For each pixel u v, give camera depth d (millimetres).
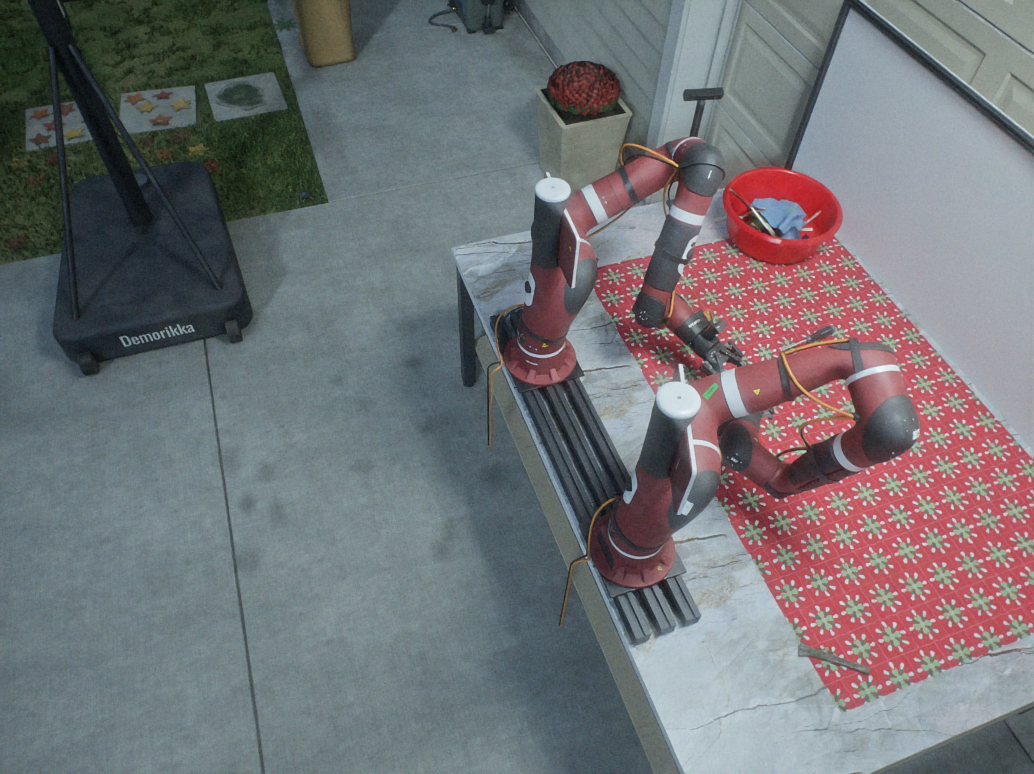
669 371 2306
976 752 2350
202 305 3104
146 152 3986
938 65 2145
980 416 2244
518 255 2593
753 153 3321
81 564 2615
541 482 2603
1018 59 2075
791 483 1821
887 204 2465
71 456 2872
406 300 3420
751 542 1970
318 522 2742
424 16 4956
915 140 2295
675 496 1491
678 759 1653
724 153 3539
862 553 1963
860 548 1971
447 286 3482
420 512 2780
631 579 1838
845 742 1685
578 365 2249
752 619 1847
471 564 2664
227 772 2243
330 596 2577
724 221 2738
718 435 2013
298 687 2395
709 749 1666
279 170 3952
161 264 3235
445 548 2698
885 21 2285
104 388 3067
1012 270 2095
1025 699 1755
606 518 1935
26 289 3378
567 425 2124
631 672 2227
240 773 2243
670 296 2162
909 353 2384
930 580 1924
